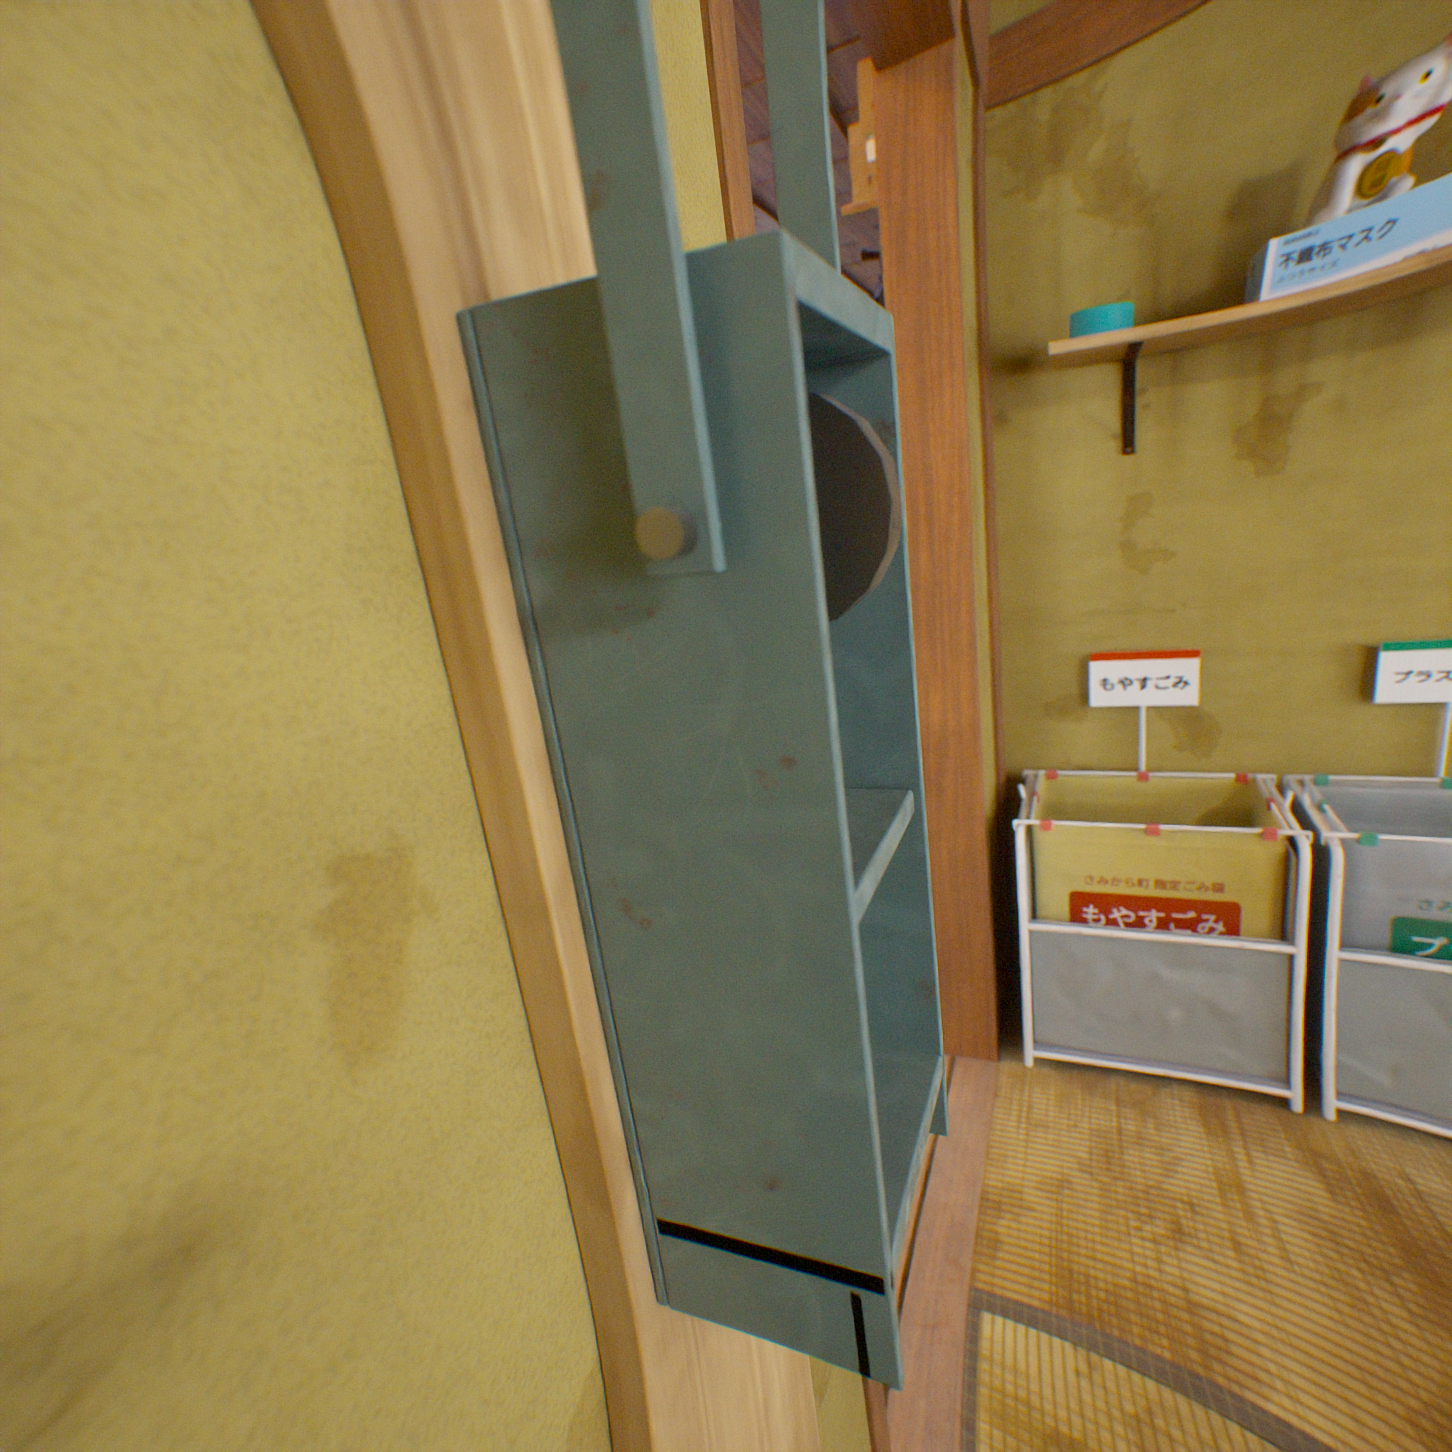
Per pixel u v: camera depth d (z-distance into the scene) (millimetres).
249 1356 206
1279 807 1478
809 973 257
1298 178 1384
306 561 212
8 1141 163
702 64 435
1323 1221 1293
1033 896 1651
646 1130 306
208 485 189
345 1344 228
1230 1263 1233
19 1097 163
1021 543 1690
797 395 204
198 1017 187
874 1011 394
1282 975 1412
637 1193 320
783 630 224
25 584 160
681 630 236
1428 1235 1289
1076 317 1370
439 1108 254
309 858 213
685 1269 322
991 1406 1086
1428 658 1479
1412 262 1181
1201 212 1428
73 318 171
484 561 242
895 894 371
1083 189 1474
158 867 179
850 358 301
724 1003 273
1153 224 1454
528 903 274
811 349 274
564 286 217
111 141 182
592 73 185
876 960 385
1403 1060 1389
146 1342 187
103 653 170
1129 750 1738
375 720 232
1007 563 1711
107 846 171
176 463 183
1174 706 1679
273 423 204
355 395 227
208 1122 190
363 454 229
